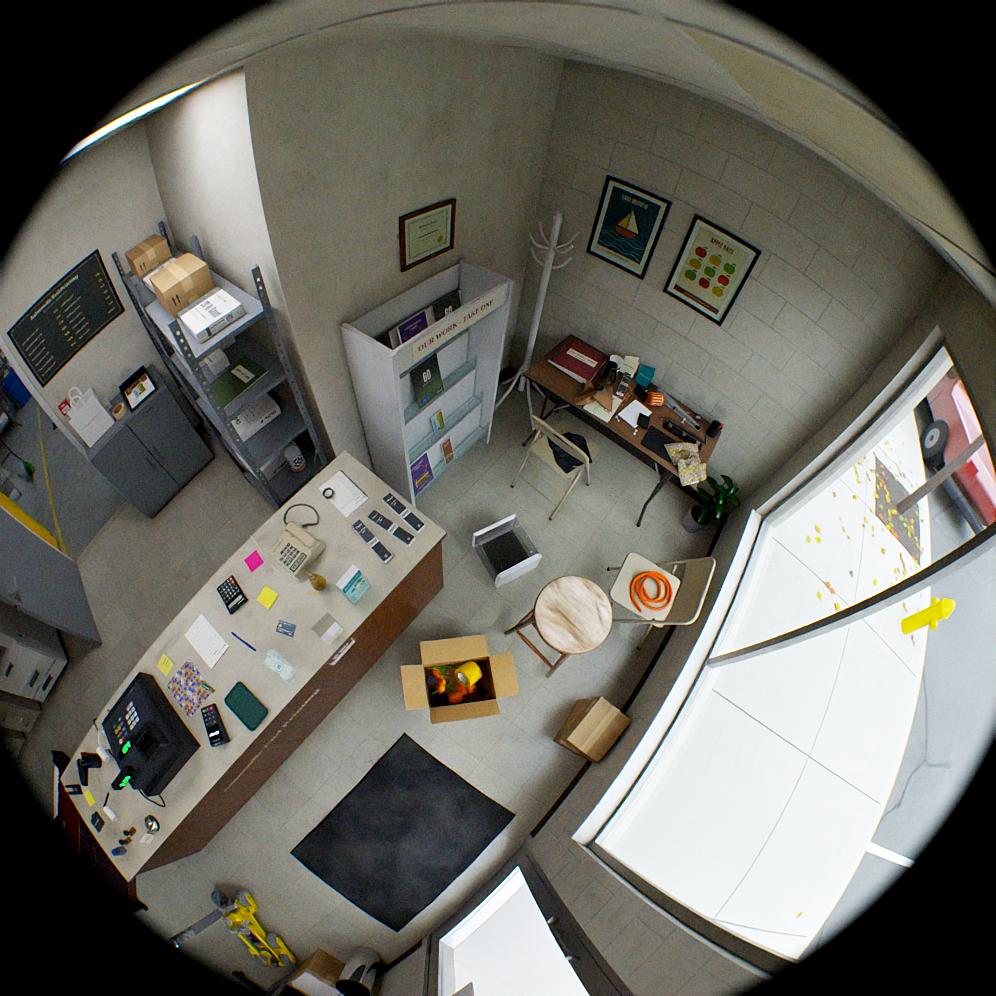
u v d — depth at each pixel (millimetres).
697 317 2113
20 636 1288
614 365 2558
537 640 2517
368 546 1710
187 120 747
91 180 855
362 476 1870
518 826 1926
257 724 1279
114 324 1699
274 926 1276
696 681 1846
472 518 2883
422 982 928
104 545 2364
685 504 3137
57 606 1614
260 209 976
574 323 2756
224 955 956
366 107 924
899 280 1057
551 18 289
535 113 1515
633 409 2515
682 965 402
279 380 1632
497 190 1824
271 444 1892
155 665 1295
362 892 1573
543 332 3001
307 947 1234
